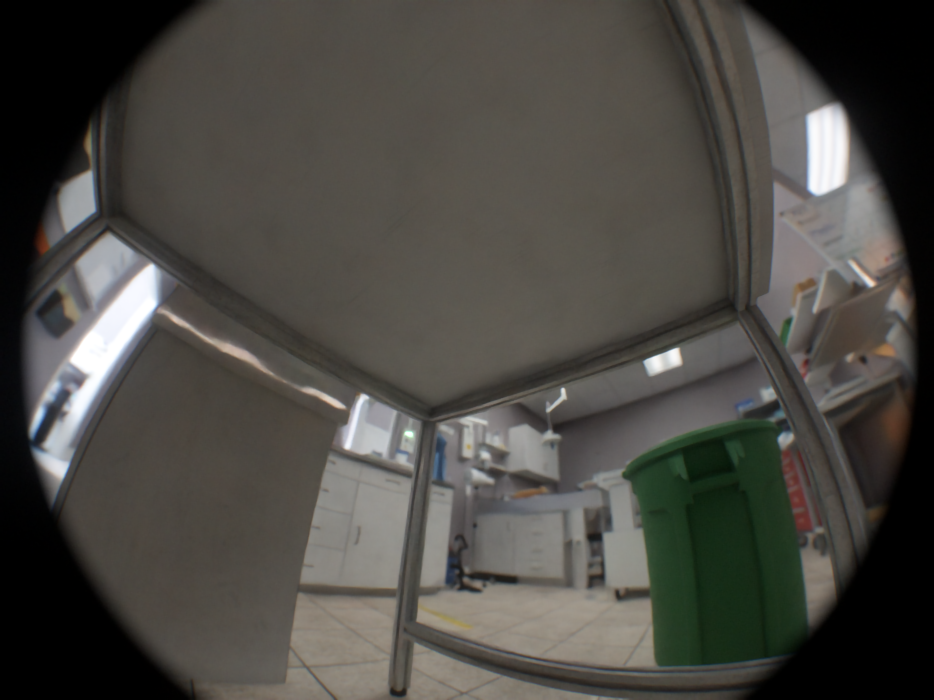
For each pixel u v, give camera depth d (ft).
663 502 2.187
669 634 1.529
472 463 11.189
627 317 1.741
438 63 0.749
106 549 0.748
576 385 14.292
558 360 2.176
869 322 1.543
